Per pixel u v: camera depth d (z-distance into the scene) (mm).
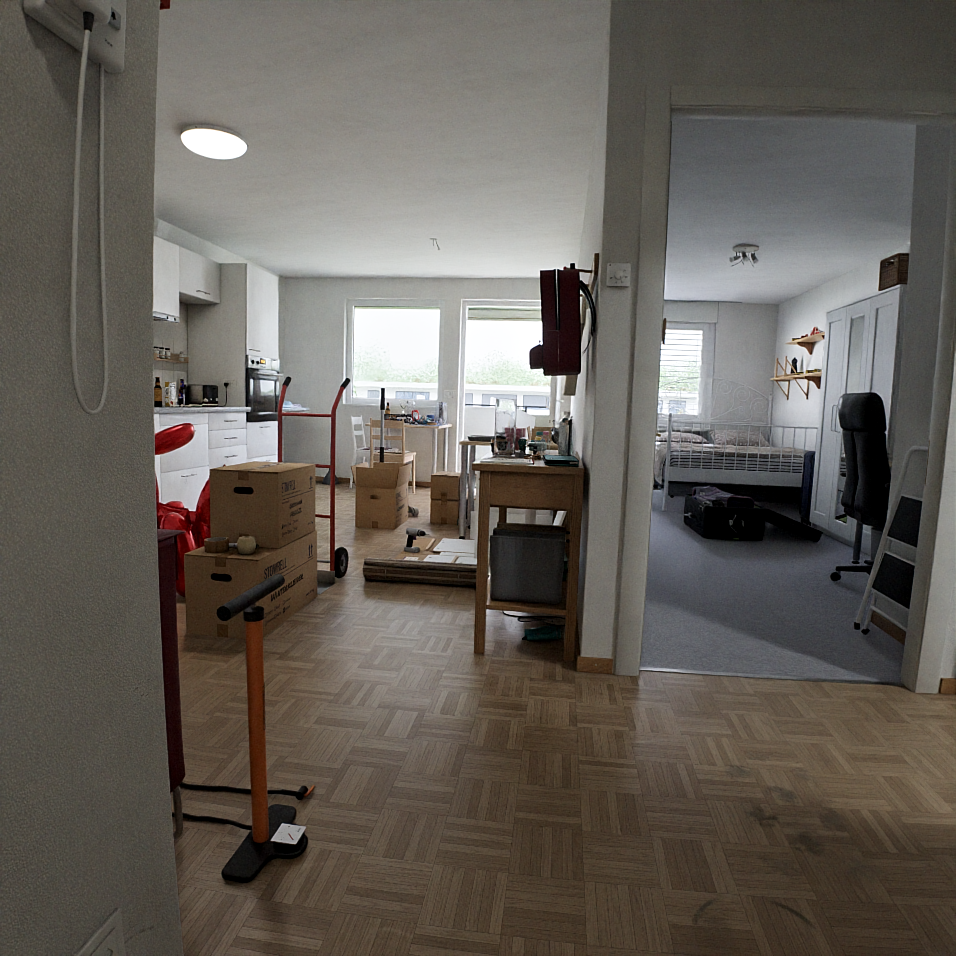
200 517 2961
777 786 1557
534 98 2764
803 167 3373
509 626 2702
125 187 685
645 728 1851
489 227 4879
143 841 763
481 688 2092
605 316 2117
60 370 610
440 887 1194
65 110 587
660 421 8042
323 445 7281
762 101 1971
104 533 685
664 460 6086
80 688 653
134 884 744
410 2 2088
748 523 4655
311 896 1154
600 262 2123
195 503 4574
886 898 1164
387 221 4795
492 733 1800
